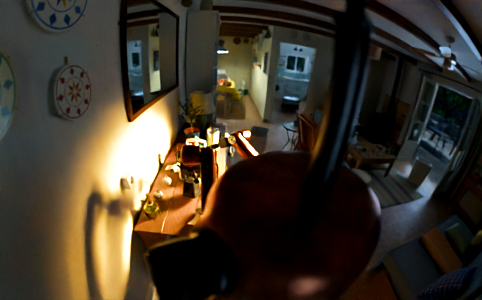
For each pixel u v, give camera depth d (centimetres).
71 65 33.2
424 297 51.4
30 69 20.5
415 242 103.2
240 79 735.1
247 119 474.1
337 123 21.9
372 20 166.1
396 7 99.0
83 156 45.7
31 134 24.2
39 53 21.9
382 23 160.6
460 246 68.3
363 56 17.2
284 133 409.5
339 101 20.7
